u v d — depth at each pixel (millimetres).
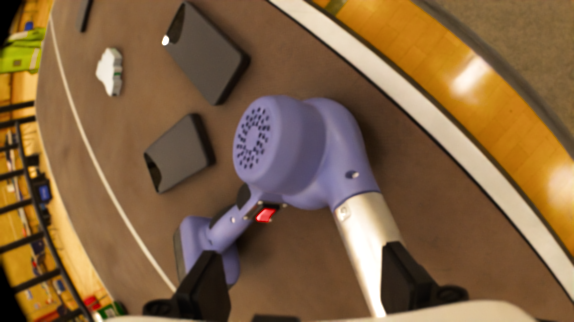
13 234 7676
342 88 268
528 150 860
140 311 609
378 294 160
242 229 278
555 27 721
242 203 254
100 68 436
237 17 302
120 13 414
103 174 526
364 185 197
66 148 655
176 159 364
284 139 195
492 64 864
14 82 6543
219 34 299
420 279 90
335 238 301
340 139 212
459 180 238
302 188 220
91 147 540
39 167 4120
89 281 3504
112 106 459
